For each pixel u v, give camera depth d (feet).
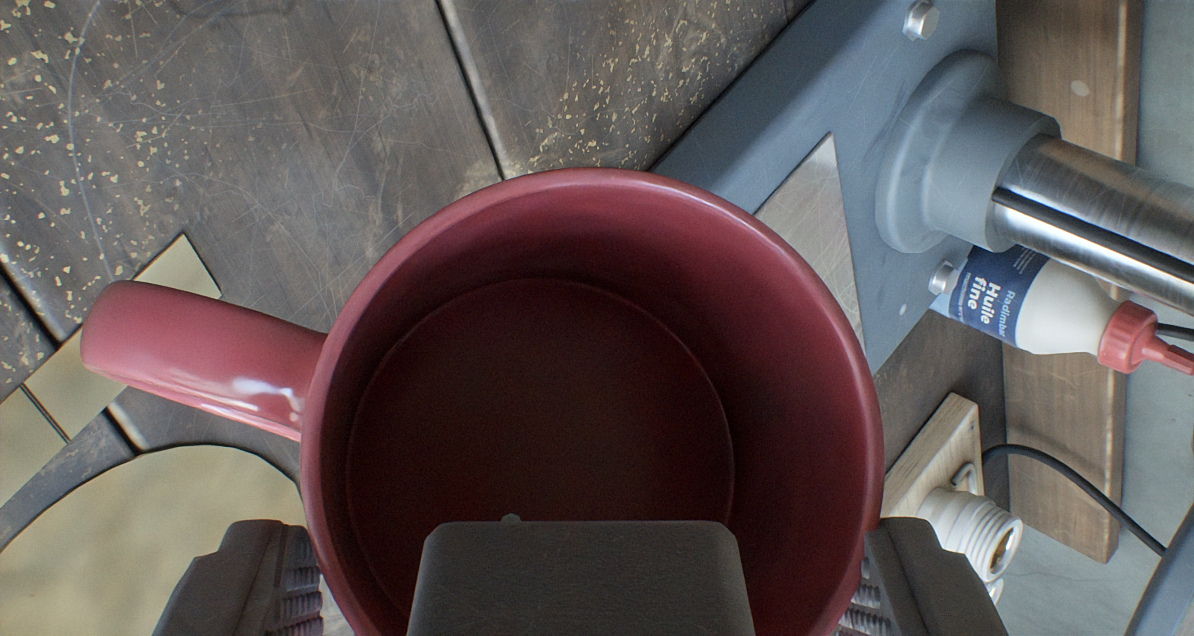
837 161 2.123
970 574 0.716
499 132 1.749
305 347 0.782
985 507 2.926
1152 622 1.579
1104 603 3.754
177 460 1.569
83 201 1.372
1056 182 2.156
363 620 0.728
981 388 3.152
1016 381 3.183
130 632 1.613
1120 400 3.066
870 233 2.278
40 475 1.452
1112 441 3.132
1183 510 3.276
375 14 1.544
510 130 1.761
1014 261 2.573
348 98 1.560
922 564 0.722
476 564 0.523
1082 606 3.833
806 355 0.834
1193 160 2.569
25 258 1.350
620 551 0.532
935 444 2.961
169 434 1.554
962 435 2.998
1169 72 2.471
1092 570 3.683
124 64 1.350
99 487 1.506
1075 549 3.493
